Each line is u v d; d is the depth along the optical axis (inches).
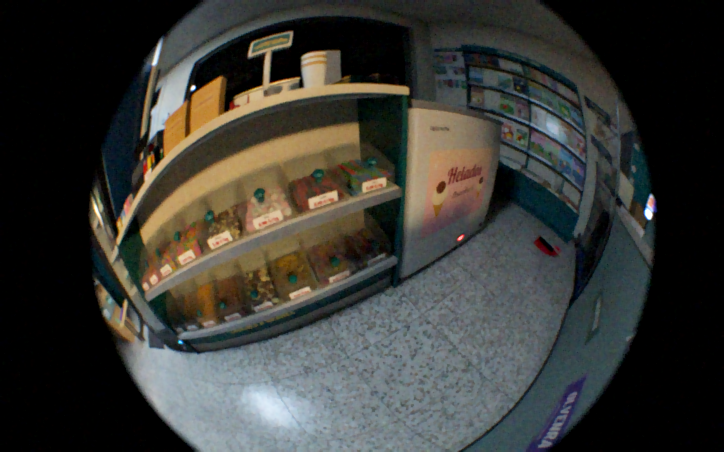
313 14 25.47
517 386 13.06
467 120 25.08
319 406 17.50
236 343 23.60
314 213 20.80
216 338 20.22
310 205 20.22
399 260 33.59
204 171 17.67
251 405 12.60
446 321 30.85
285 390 18.99
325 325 31.40
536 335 21.48
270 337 27.81
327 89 13.39
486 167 35.42
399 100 18.53
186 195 16.71
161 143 6.83
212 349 20.10
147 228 9.35
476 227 47.22
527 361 17.24
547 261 37.84
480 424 8.70
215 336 19.94
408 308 34.11
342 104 24.99
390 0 20.28
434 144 24.17
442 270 41.22
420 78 76.95
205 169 17.66
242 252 17.11
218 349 21.21
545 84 19.90
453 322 30.42
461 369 22.07
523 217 57.51
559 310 22.84
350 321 32.26
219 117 9.01
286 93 11.68
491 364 20.91
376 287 36.28
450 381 20.58
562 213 40.84
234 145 19.22
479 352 23.95
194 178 16.78
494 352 22.86
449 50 57.12
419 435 11.34
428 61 71.10
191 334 14.56
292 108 21.40
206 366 14.95
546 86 20.63
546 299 27.86
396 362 25.29
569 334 9.92
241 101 15.54
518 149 60.37
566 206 37.87
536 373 12.55
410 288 37.95
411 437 11.16
